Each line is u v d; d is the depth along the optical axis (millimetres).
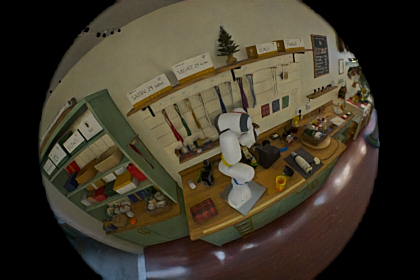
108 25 416
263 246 1217
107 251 1583
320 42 896
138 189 992
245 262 1135
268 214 1098
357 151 1431
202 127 1155
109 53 620
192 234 870
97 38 468
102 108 657
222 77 949
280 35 836
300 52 842
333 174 1459
